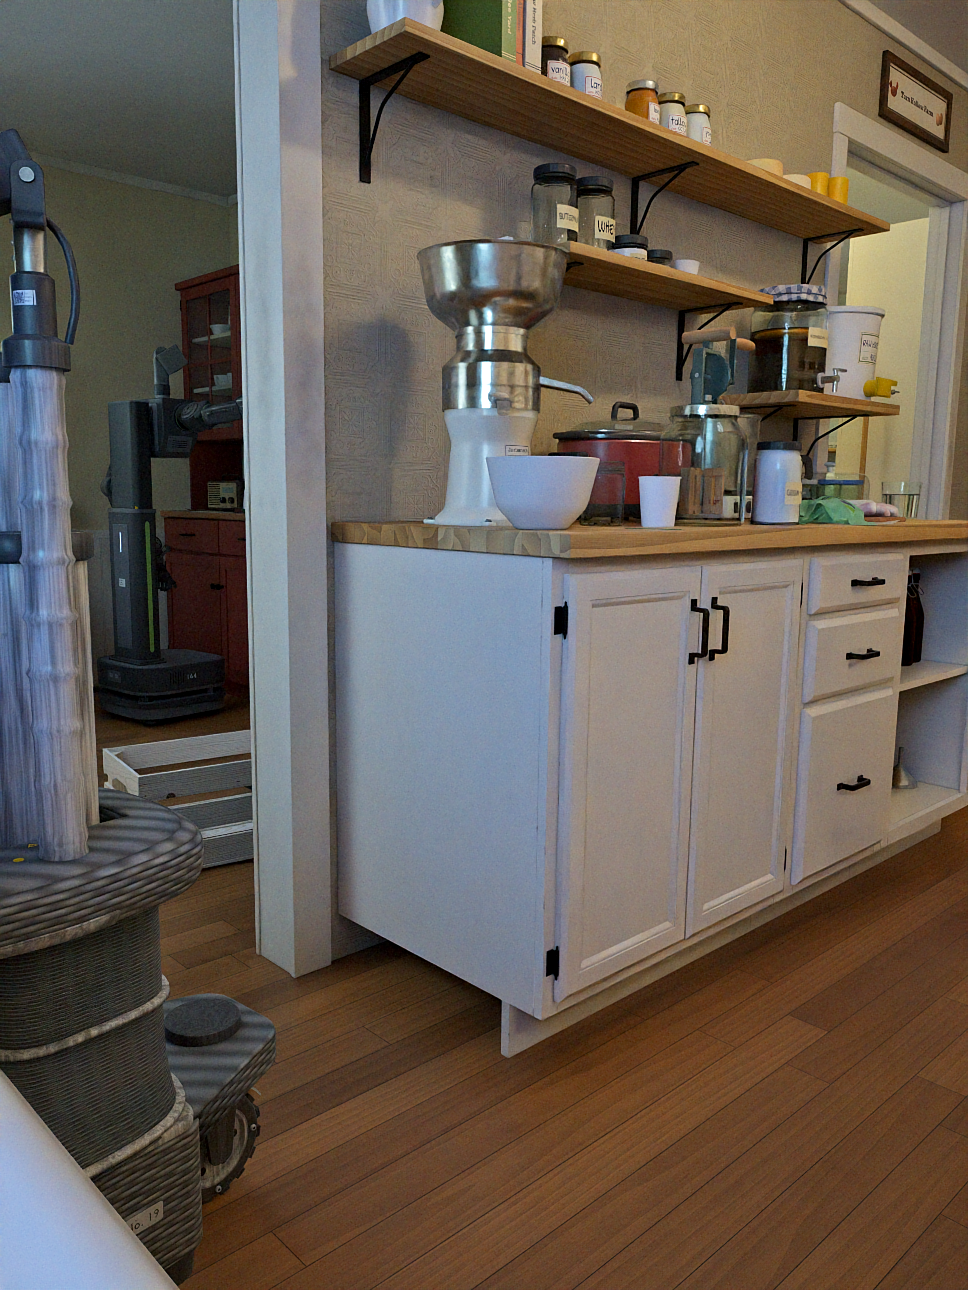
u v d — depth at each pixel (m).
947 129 3.469
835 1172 1.438
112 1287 0.103
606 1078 1.663
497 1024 1.829
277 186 1.769
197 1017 1.333
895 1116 1.570
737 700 1.919
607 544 1.551
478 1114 1.563
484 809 1.701
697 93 2.542
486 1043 1.765
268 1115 1.554
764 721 1.998
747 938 2.198
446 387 1.825
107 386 4.815
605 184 2.127
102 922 0.968
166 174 4.751
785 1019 1.858
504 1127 1.531
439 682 1.755
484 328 1.783
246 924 2.239
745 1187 1.404
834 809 2.238
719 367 1.908
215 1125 1.199
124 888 0.983
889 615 2.314
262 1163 1.443
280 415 1.840
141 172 4.726
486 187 2.103
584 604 1.567
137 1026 1.105
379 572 1.849
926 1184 1.415
